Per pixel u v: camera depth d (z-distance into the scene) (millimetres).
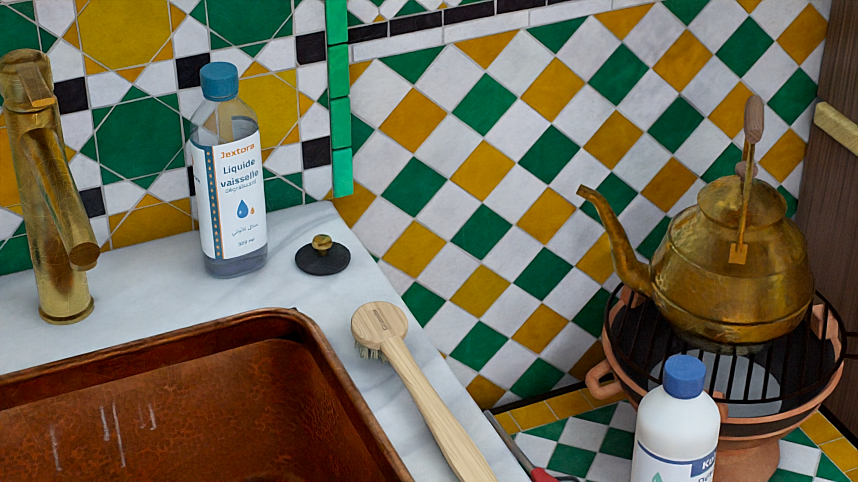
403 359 1270
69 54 1329
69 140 1375
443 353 1740
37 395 1315
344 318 1369
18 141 1252
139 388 1357
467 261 1676
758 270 1501
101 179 1413
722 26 1648
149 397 1367
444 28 1495
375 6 1448
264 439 1445
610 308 1817
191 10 1358
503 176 1631
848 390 1844
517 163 1631
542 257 1722
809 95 1762
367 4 1441
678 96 1676
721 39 1658
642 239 1777
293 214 1514
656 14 1600
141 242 1469
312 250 1445
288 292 1403
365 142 1530
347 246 1466
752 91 1722
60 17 1307
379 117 1519
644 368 1559
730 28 1654
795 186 1839
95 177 1408
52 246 1313
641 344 1720
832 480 1689
